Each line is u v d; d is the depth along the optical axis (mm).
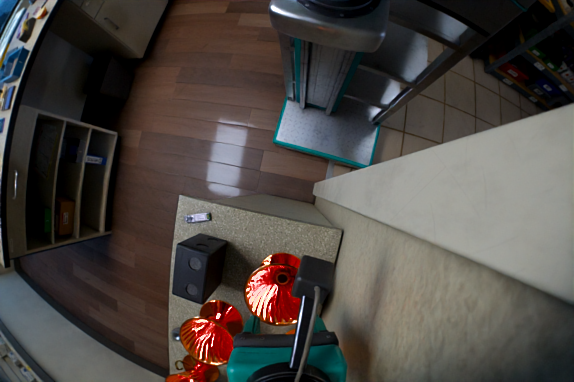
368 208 268
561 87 796
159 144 1368
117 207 1395
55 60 871
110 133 1241
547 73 801
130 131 1380
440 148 131
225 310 436
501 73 1137
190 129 1354
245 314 438
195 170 1357
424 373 100
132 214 1388
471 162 97
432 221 128
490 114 1241
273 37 1316
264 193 1337
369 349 188
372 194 263
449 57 445
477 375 62
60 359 914
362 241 309
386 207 212
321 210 863
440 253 131
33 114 606
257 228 433
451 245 103
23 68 458
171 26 1353
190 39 1346
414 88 671
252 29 1322
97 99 1388
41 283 1491
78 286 1443
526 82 1103
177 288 341
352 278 311
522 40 771
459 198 104
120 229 1397
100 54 1167
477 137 93
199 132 1351
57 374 770
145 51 1339
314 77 835
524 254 54
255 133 1333
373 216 244
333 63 693
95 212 1303
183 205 440
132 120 1378
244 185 1342
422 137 1282
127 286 1405
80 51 1055
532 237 52
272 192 1334
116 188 1393
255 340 175
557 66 700
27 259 1502
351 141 1166
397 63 648
